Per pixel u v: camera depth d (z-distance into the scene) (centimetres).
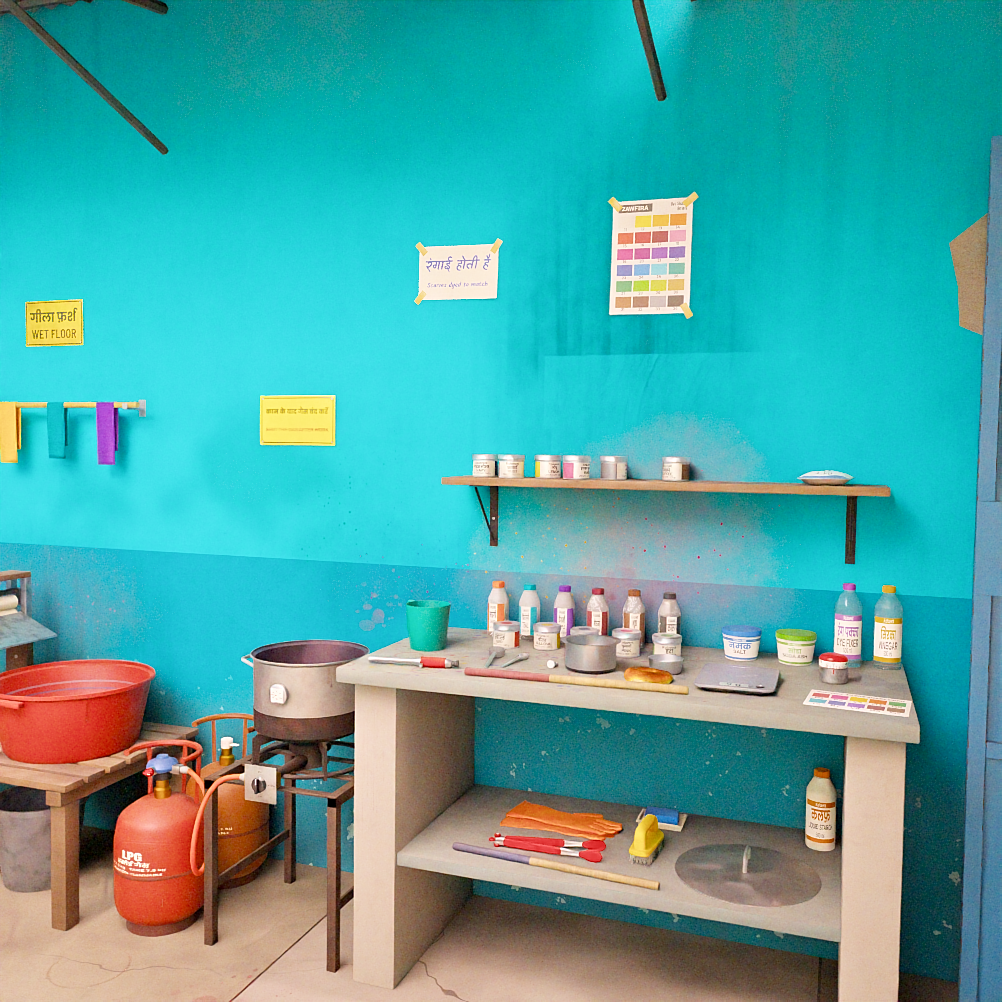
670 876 220.3
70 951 247.9
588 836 241.2
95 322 317.7
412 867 229.7
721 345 250.7
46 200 322.1
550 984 235.1
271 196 293.4
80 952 247.5
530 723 273.2
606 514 263.0
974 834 208.7
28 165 323.9
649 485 238.6
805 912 204.1
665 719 260.2
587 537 265.1
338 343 288.1
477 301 272.7
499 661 235.2
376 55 279.6
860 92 236.9
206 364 304.0
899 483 237.9
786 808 250.6
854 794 194.4
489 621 265.9
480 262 271.6
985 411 204.2
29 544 331.4
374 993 230.3
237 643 304.9
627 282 257.8
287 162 291.0
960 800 236.6
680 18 250.4
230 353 300.9
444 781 257.9
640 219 256.1
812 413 244.0
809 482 229.4
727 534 252.4
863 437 240.2
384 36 278.5
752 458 249.4
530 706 272.9
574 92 260.7
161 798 261.0
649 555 259.6
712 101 248.7
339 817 238.5
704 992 232.6
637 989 233.4
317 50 285.9
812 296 242.7
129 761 277.1
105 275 315.5
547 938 257.0
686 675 223.2
